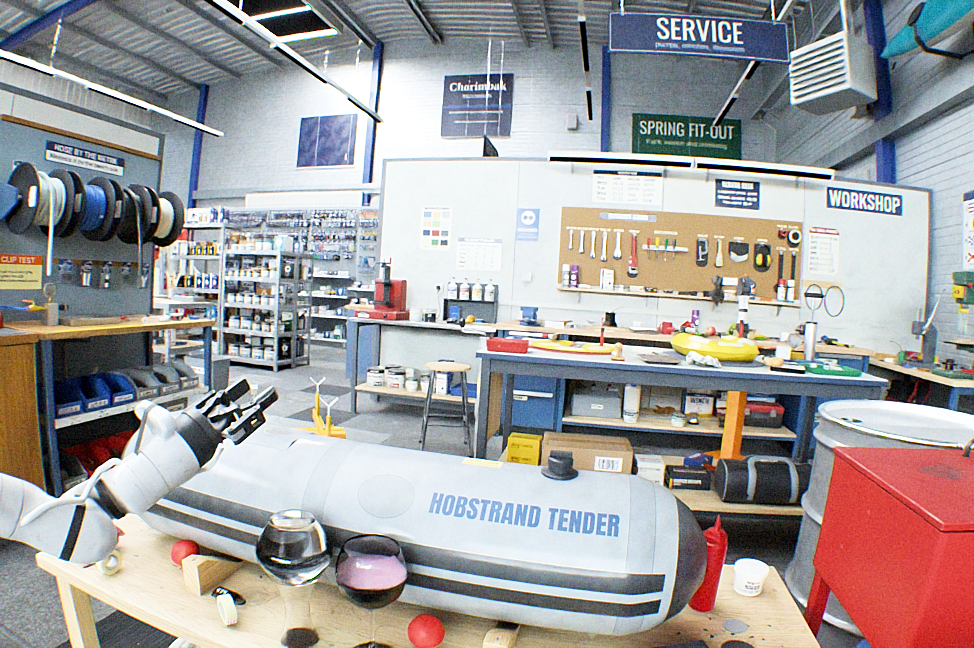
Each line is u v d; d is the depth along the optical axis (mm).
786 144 8129
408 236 5066
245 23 5862
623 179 4581
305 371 6554
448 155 10892
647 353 2558
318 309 9391
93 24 8332
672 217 4484
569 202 4707
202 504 919
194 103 12392
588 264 4673
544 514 823
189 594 883
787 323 4287
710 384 2089
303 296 9414
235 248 6477
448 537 824
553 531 802
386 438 3952
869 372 4135
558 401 4138
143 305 3049
